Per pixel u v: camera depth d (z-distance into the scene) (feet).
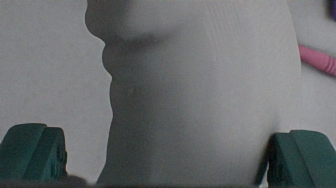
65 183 0.167
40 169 0.458
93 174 1.632
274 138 0.532
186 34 0.460
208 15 0.464
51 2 1.610
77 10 1.624
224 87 0.460
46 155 0.479
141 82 0.470
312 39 1.761
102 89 1.638
